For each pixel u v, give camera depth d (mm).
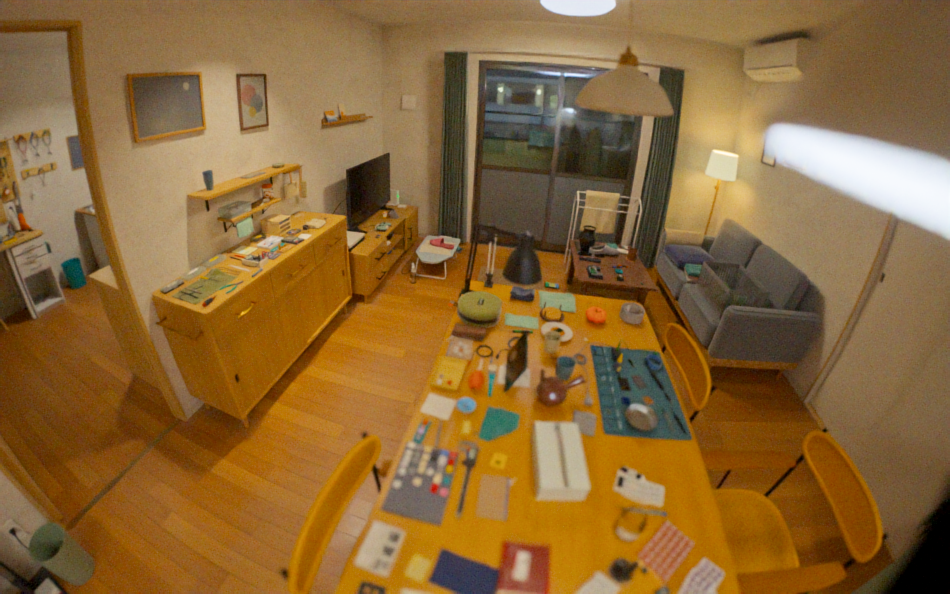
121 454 1343
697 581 481
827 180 1636
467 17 3136
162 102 1372
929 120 60
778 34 1875
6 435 1179
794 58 1715
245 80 1863
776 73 2004
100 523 983
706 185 3136
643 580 521
